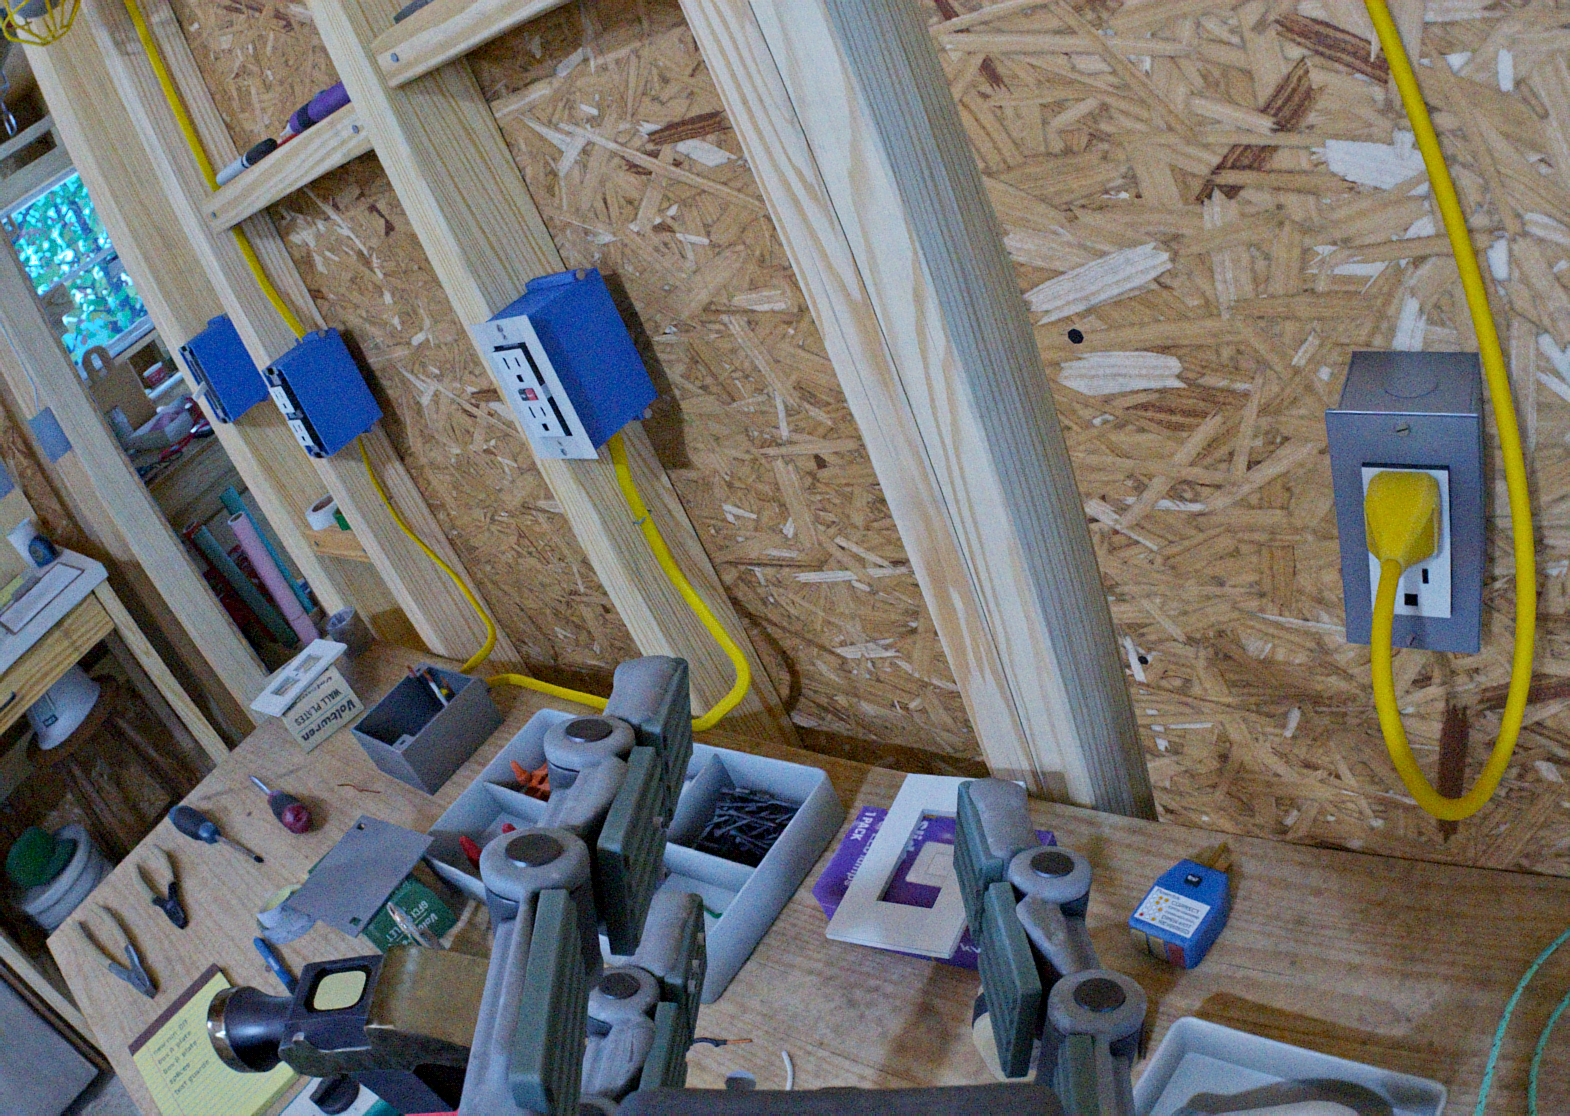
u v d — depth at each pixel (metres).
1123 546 0.506
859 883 0.590
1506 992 0.408
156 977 0.828
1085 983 0.146
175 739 2.633
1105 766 0.670
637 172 0.662
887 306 0.516
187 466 2.457
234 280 0.944
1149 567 0.504
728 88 0.484
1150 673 0.547
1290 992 0.477
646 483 0.827
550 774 0.171
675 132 0.623
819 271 0.526
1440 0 0.270
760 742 0.824
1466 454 0.316
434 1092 0.269
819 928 0.649
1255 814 0.562
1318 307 0.372
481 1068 0.105
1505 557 0.377
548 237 0.744
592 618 1.070
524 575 1.100
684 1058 0.186
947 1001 0.567
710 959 0.618
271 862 0.924
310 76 0.791
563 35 0.620
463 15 0.557
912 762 0.900
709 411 0.769
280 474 1.207
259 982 0.780
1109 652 0.661
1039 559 0.582
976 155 0.423
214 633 2.124
